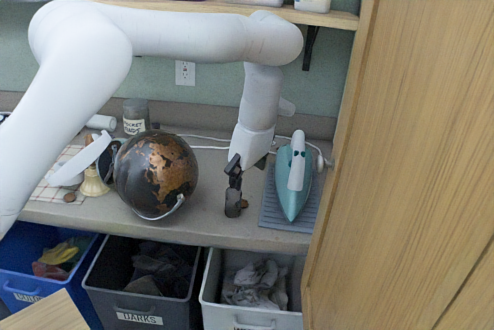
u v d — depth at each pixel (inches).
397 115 13.42
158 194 27.00
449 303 9.05
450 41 9.53
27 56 43.90
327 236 23.67
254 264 52.10
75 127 13.23
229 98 46.13
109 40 11.77
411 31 12.40
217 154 41.90
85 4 12.47
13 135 11.68
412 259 10.28
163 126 47.54
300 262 51.49
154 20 15.47
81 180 32.54
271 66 23.07
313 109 46.31
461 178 8.11
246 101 23.96
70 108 12.34
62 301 28.02
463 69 8.79
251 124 24.76
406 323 10.00
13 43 42.96
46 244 54.05
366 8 17.58
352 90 19.56
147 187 26.58
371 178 15.95
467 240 7.64
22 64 44.54
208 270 43.64
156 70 44.50
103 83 12.67
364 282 15.18
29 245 49.44
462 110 8.29
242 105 24.54
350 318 16.38
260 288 46.81
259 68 22.60
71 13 11.52
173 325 42.32
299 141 33.48
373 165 15.84
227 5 31.51
